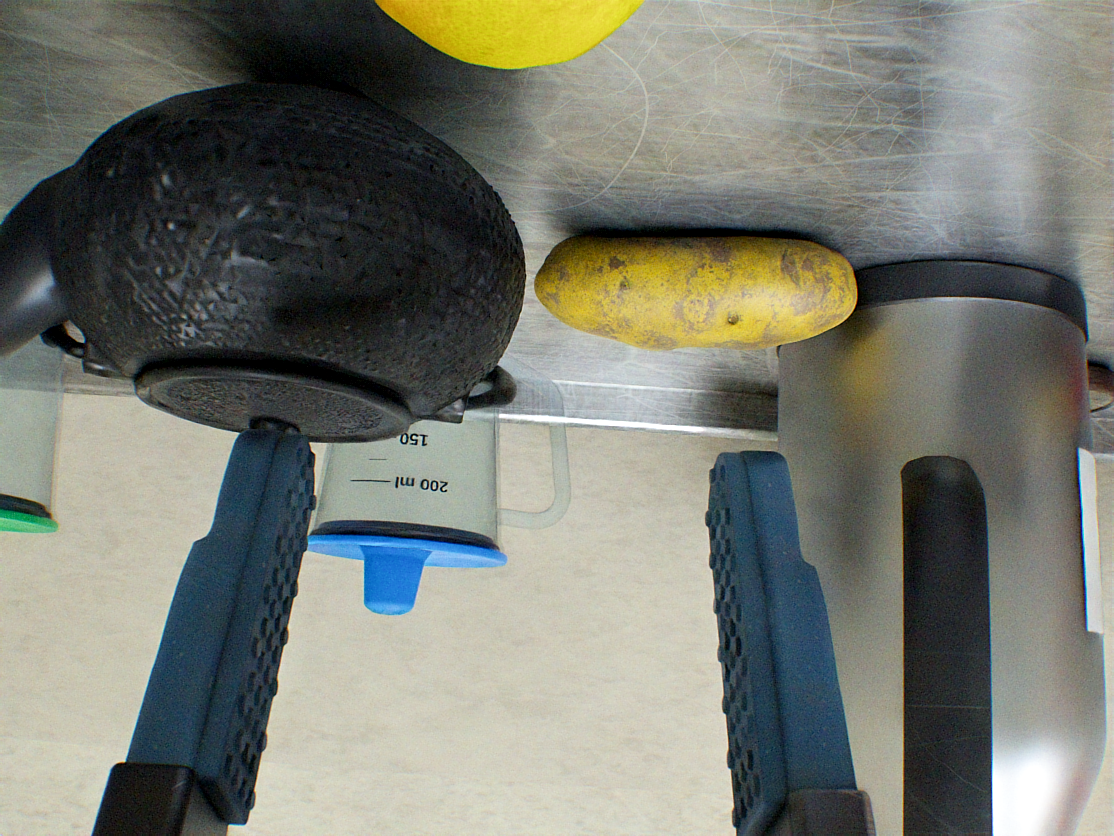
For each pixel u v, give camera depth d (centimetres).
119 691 51.9
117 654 52.3
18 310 21.0
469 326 21.4
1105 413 47.4
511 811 50.6
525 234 31.6
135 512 54.2
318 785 50.8
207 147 18.4
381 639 52.7
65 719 51.5
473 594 53.3
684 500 54.6
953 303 30.6
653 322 29.6
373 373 20.8
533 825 50.4
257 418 22.5
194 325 19.3
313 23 21.2
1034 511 29.1
